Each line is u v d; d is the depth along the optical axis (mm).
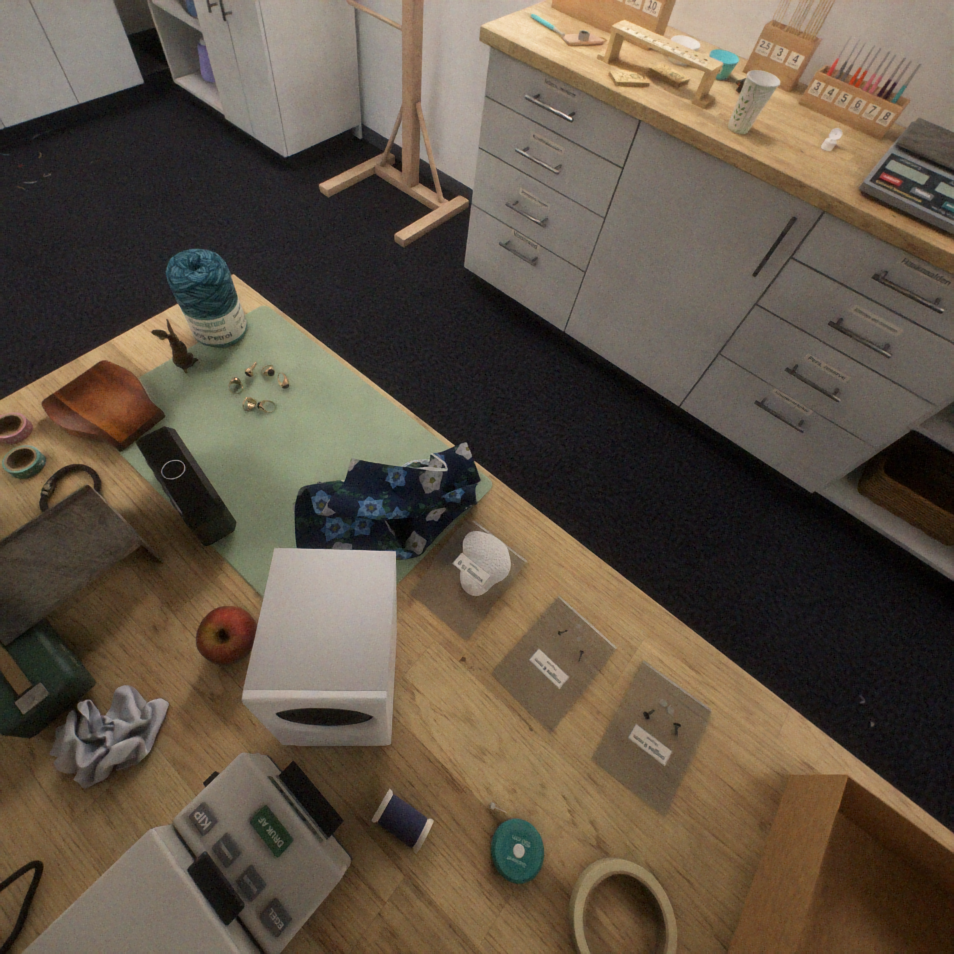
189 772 518
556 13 1560
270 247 2252
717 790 557
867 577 1730
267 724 418
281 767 528
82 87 2465
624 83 1356
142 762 519
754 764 573
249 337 806
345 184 2494
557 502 1756
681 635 638
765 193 1299
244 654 543
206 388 750
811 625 1625
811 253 1316
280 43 2106
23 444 679
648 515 1766
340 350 1998
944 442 1425
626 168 1482
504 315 2182
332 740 482
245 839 412
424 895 488
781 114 1370
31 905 458
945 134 1227
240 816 419
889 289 1257
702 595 1639
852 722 1491
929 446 1733
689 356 1738
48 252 2108
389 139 2422
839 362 1439
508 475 1790
